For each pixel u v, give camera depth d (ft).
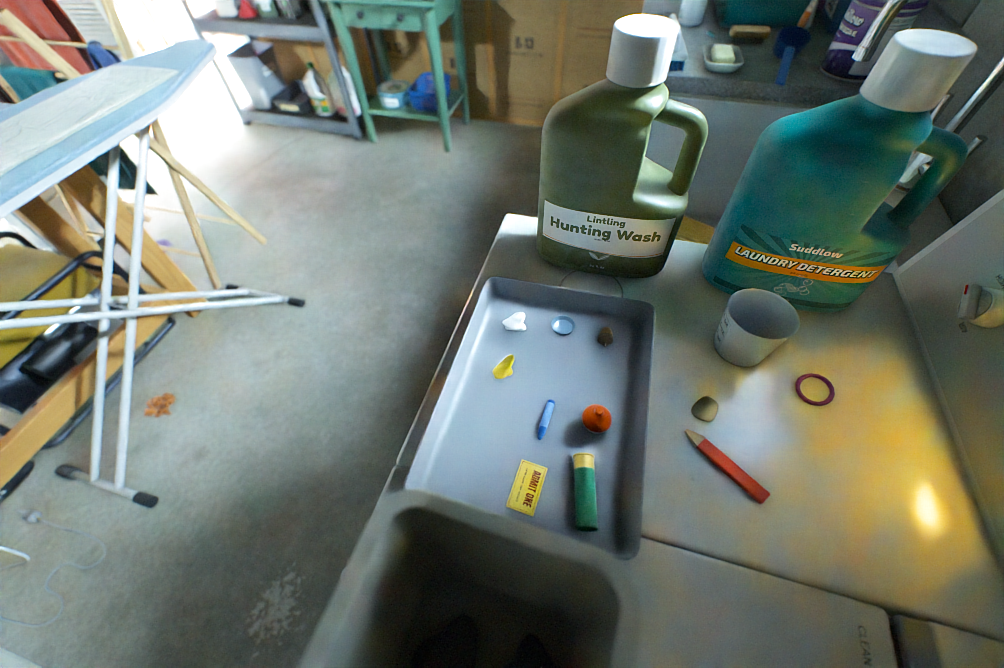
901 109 1.246
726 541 1.298
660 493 1.391
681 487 1.400
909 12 2.844
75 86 3.804
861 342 1.722
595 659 0.845
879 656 1.119
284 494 4.398
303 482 4.468
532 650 1.116
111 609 3.827
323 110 8.689
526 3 7.239
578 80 7.944
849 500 1.357
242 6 7.581
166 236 7.049
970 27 2.673
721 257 1.805
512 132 8.723
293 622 3.719
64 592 3.922
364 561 0.828
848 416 1.531
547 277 2.007
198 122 9.466
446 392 1.551
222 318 5.904
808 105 3.294
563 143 1.563
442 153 8.324
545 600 1.199
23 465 4.548
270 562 4.015
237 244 6.861
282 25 7.366
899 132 1.274
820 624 1.165
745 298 1.649
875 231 1.503
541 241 1.995
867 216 1.437
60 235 5.411
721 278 1.856
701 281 1.957
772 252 1.652
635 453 1.432
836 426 1.509
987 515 1.302
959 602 1.185
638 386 1.607
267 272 6.437
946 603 1.184
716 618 1.182
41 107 3.557
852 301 1.754
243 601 3.829
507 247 2.145
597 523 1.286
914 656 1.102
